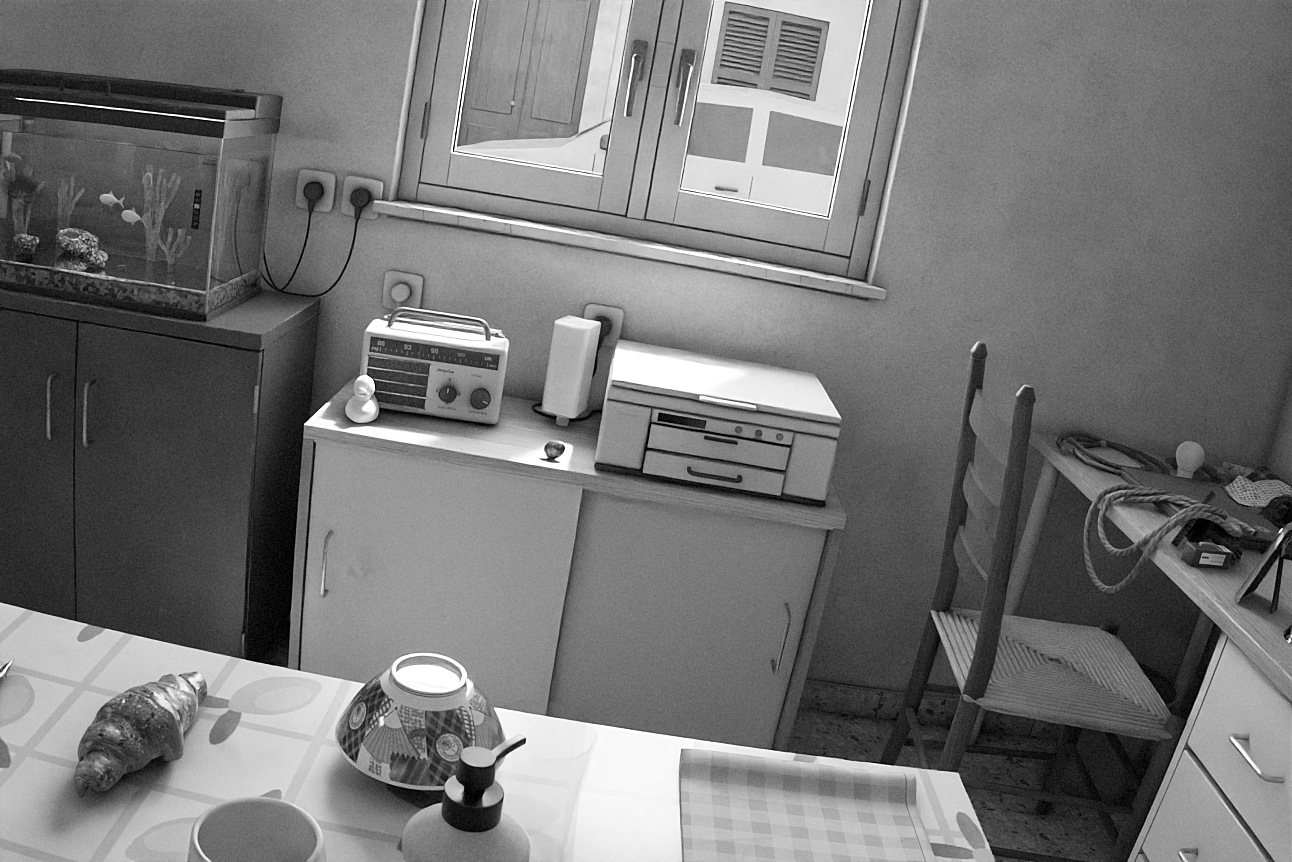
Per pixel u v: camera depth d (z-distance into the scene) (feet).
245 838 2.033
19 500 6.541
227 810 1.973
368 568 6.548
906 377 7.523
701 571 6.592
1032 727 8.261
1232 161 7.035
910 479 7.730
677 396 6.292
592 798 2.648
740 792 2.751
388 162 7.164
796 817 2.680
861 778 2.829
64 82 5.972
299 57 6.969
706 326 7.447
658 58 7.128
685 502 6.358
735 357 7.504
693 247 7.476
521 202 7.406
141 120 5.939
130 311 6.219
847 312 7.403
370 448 6.297
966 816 2.805
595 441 6.919
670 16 7.048
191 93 6.378
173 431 6.391
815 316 7.415
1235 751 4.440
